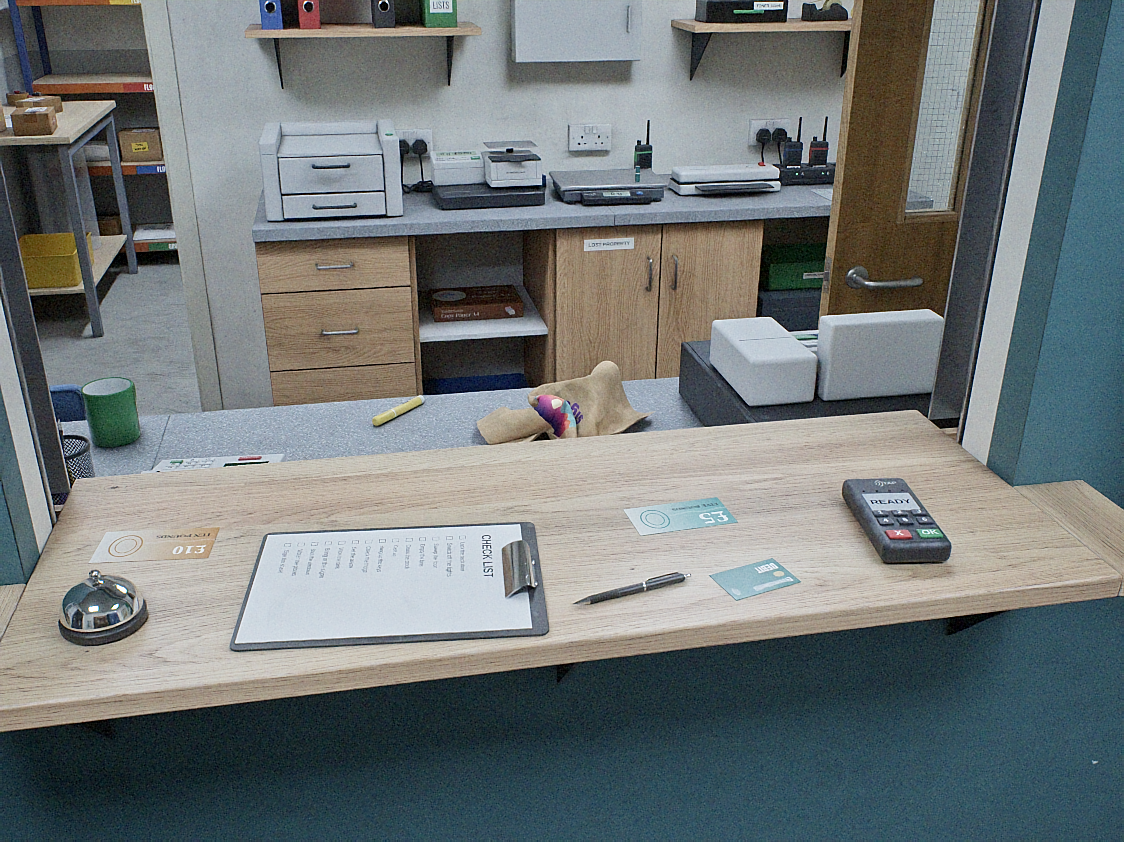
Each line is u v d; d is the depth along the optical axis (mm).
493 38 3503
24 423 1202
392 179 3153
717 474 1403
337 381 3327
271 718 1302
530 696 1367
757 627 1112
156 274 5734
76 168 5572
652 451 1465
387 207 3184
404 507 1319
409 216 3216
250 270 3658
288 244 3123
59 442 1321
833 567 1197
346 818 1390
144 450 1754
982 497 1348
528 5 3388
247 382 3820
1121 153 1213
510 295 3583
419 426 1844
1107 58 1162
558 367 3454
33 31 5677
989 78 1364
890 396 1707
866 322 1642
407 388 3383
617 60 3514
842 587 1161
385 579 1163
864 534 1264
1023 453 1363
